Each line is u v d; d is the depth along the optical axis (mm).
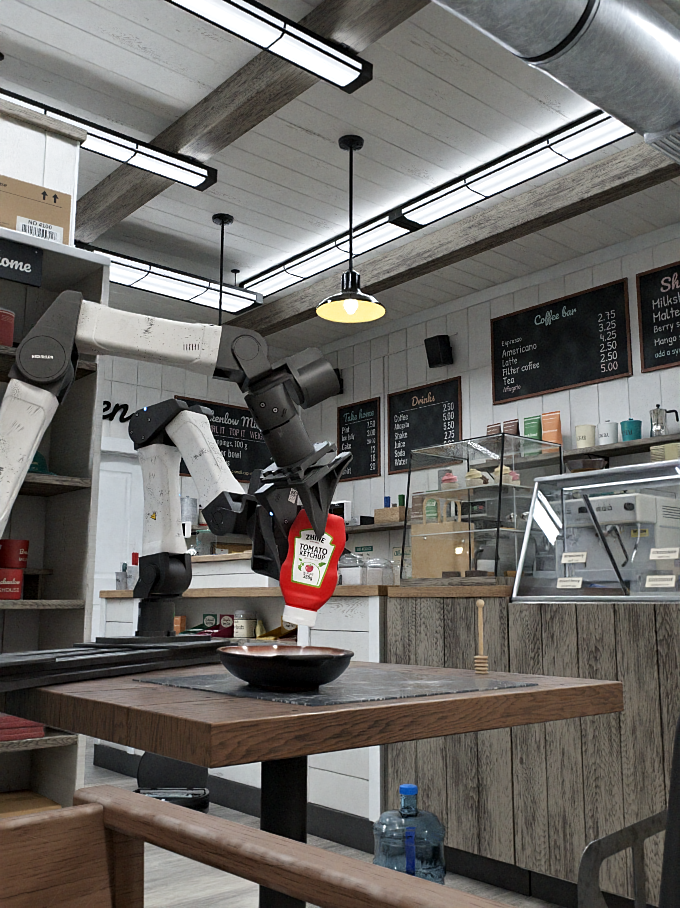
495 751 2650
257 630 3823
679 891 590
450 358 6125
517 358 5746
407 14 2968
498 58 3481
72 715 982
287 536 1203
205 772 3629
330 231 5106
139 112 3873
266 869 473
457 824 2729
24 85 3673
